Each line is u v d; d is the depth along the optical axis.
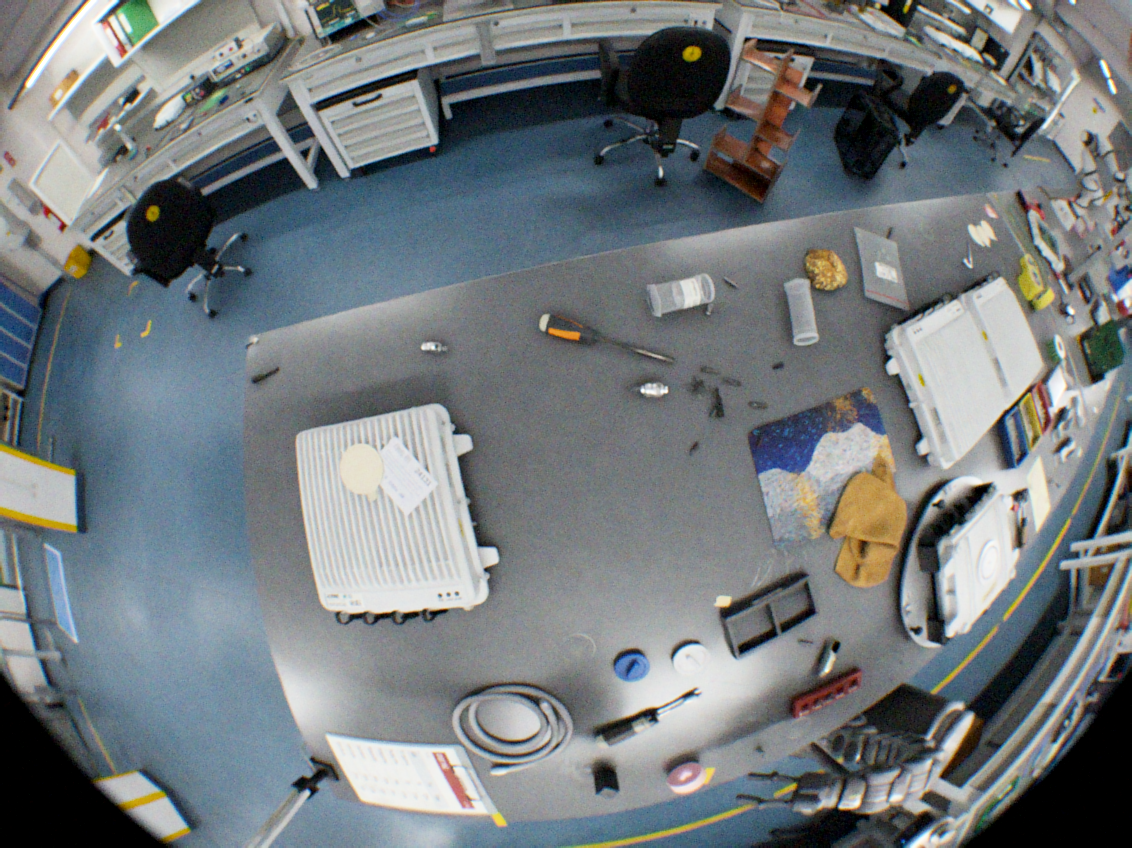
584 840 0.514
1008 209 0.924
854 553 0.497
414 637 0.482
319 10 1.309
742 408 0.659
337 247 1.919
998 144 2.643
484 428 0.660
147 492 1.228
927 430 0.562
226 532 1.208
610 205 1.969
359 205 2.053
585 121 2.301
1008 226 0.889
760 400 0.663
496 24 1.536
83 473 1.164
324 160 2.287
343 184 2.150
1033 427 0.525
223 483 1.322
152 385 1.542
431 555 0.475
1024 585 0.728
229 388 1.551
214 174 2.104
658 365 0.704
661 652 0.468
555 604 0.519
